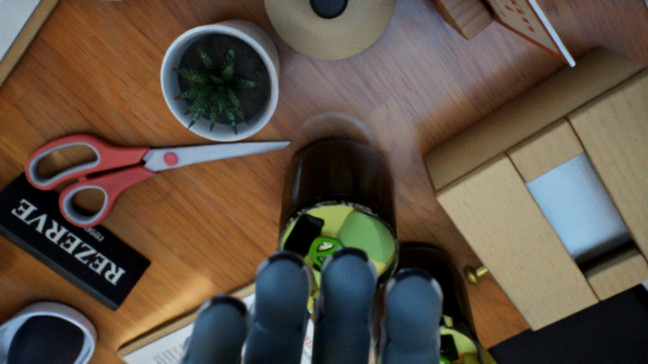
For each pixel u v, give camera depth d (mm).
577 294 348
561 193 342
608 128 288
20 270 448
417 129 365
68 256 391
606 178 304
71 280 391
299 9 313
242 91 297
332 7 288
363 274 113
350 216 303
